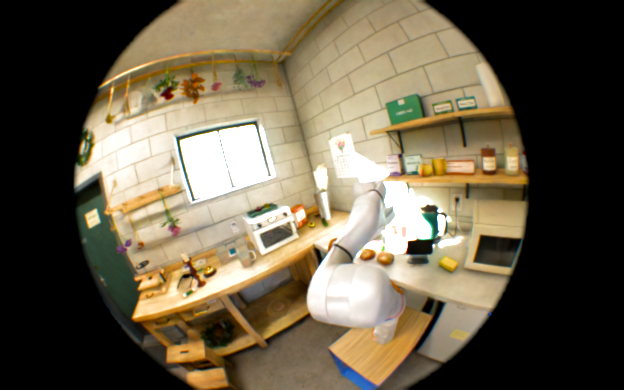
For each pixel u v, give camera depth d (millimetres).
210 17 604
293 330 1191
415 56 597
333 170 1630
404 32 546
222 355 793
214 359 629
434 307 452
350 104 1177
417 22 426
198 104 1221
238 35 960
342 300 150
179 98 1107
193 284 900
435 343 431
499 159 402
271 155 1660
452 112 503
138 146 936
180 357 471
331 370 688
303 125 1792
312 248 1195
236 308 907
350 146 1339
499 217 327
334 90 1248
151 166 1029
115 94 652
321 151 1688
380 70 843
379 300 131
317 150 1738
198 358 518
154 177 1050
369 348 427
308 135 1780
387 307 140
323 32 1021
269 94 1610
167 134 1091
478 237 381
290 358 869
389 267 713
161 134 1058
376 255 848
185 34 654
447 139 671
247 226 1301
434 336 450
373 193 361
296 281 1768
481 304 225
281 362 831
